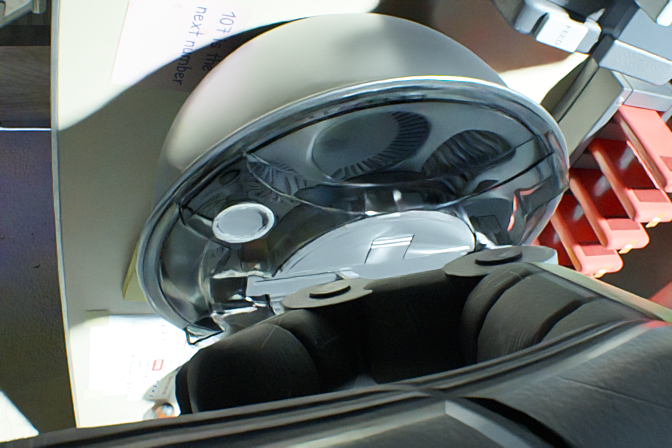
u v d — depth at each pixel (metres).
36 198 1.364
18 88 1.366
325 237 0.302
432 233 0.324
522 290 0.055
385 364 0.067
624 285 0.660
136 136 0.393
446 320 0.066
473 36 0.397
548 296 0.050
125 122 0.380
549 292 0.051
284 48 0.292
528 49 0.420
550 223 0.548
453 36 0.393
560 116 0.475
